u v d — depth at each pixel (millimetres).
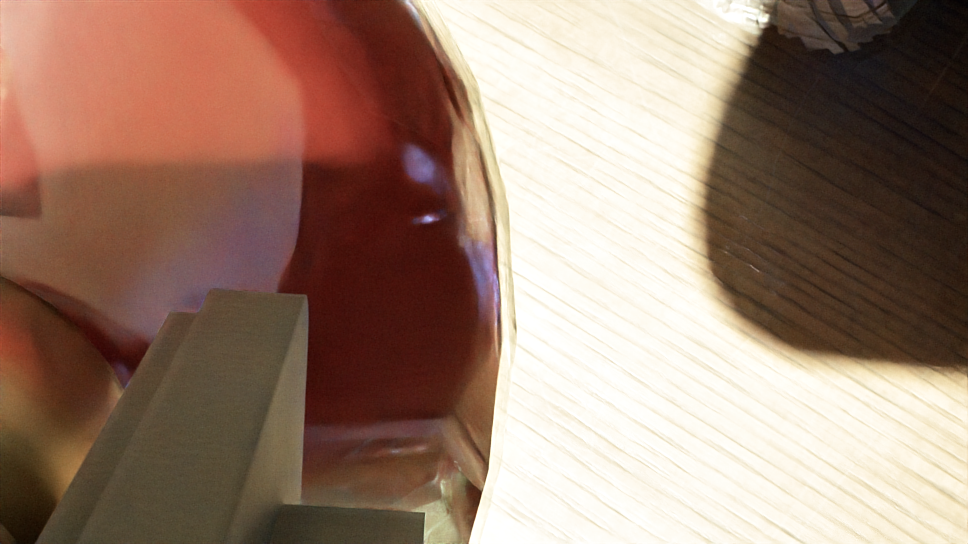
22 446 94
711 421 394
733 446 392
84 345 119
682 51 413
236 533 68
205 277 126
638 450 396
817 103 403
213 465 71
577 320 405
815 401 390
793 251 398
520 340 407
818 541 384
